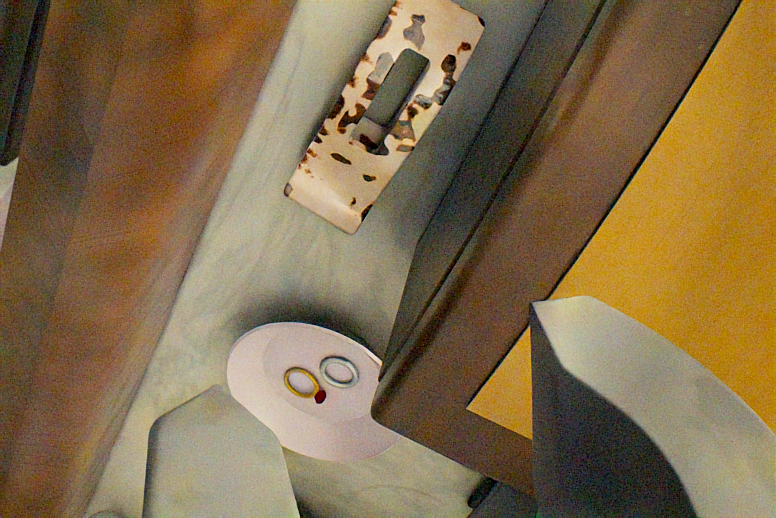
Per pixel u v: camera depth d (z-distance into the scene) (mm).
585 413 109
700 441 88
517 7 288
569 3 225
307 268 376
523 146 205
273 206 371
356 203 312
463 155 319
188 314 424
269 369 404
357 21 319
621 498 103
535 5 284
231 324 412
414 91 284
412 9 288
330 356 382
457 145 318
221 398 132
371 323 371
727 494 79
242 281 398
